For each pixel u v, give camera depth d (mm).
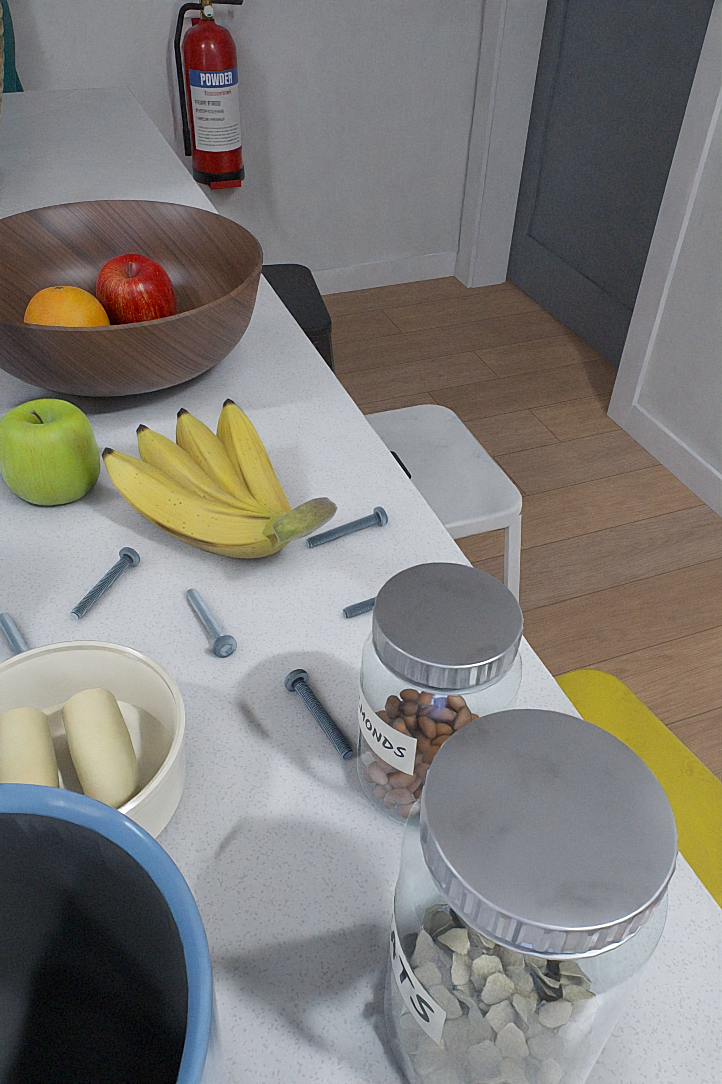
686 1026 408
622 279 2583
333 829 478
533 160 2856
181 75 2373
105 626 587
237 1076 387
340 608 606
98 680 523
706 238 2024
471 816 292
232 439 675
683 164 2019
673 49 2212
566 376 2665
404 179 2909
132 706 530
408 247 3070
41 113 1460
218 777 501
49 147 1332
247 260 836
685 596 1944
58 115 1455
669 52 2226
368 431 774
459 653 401
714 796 803
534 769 307
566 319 2875
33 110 1471
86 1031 384
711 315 2061
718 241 1993
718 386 2090
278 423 780
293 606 606
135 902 324
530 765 308
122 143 1358
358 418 790
